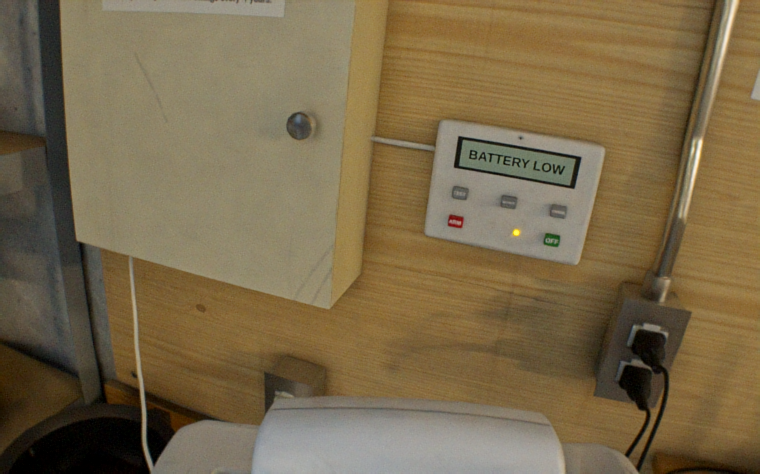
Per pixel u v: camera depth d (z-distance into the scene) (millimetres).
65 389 740
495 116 465
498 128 448
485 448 95
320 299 474
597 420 528
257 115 435
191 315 648
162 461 188
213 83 438
